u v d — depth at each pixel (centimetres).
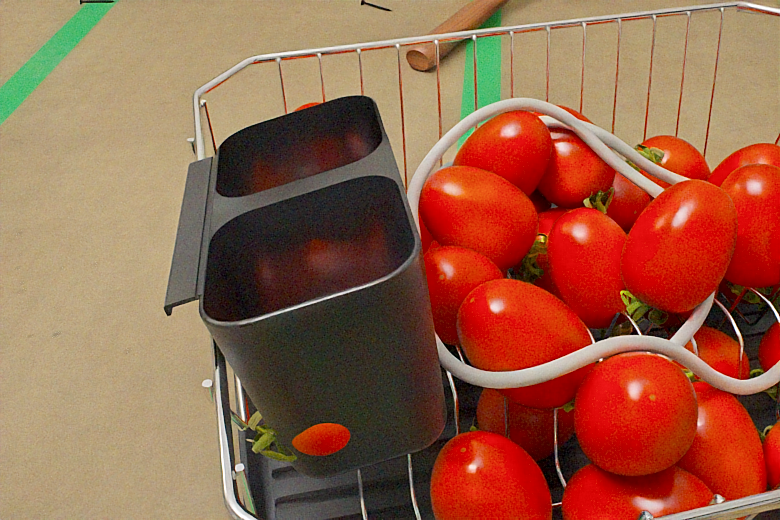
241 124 73.4
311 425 31.5
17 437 46.7
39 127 73.7
